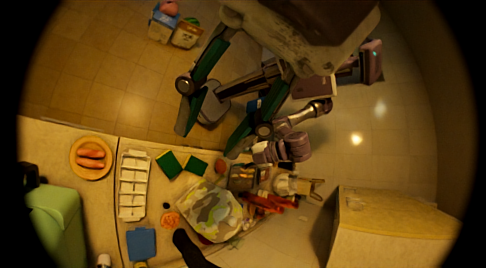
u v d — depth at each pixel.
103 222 0.223
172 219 0.413
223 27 0.054
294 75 0.070
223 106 1.365
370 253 0.272
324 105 0.617
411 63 0.732
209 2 1.367
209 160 0.593
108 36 0.572
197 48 1.324
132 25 0.710
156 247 0.345
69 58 0.363
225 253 0.528
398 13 0.634
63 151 0.157
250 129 0.091
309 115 0.623
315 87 0.560
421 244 0.146
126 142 0.319
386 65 0.965
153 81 0.976
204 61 0.061
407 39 0.695
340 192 0.878
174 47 1.097
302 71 0.061
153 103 0.995
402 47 0.789
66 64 0.355
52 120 0.155
